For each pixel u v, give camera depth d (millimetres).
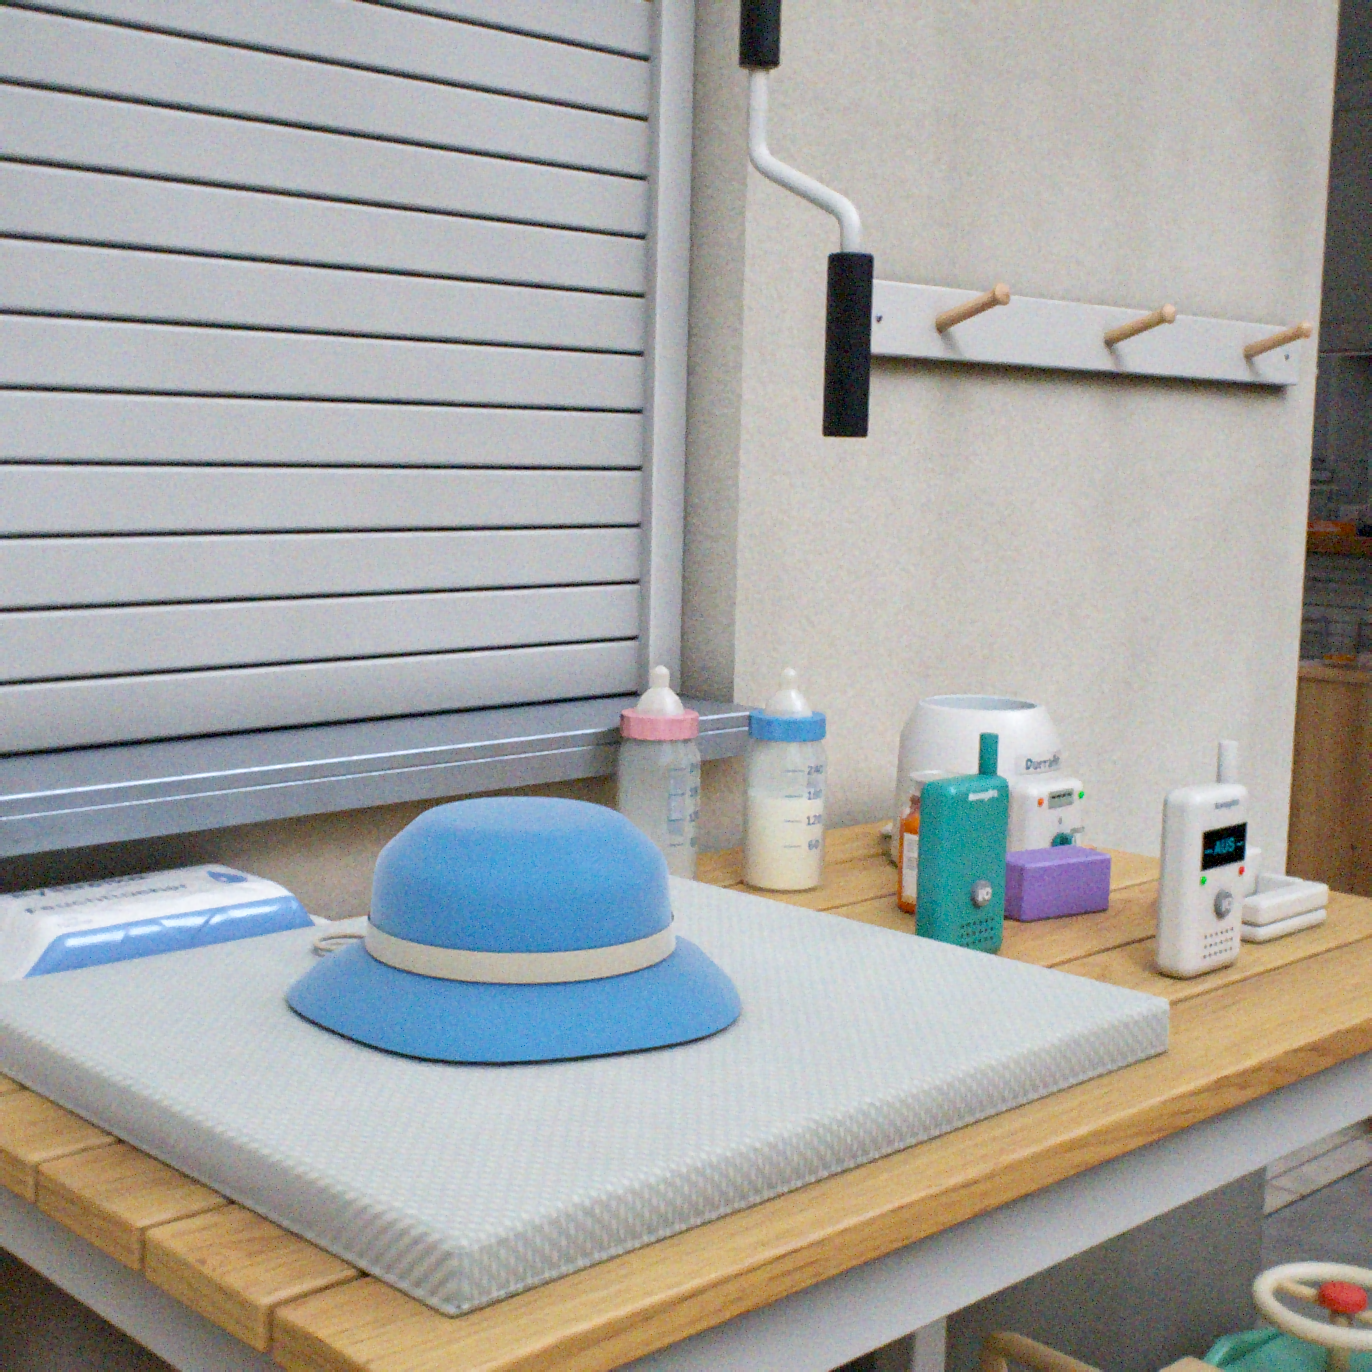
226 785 1166
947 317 1617
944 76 1628
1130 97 1818
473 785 1299
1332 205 5379
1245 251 1986
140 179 1215
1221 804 1160
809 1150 821
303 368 1310
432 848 938
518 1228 709
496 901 912
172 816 1143
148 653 1251
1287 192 2032
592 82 1458
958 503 1702
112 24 1218
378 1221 721
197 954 1060
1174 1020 1081
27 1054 921
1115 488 1868
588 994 915
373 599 1370
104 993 982
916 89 1605
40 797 1084
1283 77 2002
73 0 1171
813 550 1576
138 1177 819
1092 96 1776
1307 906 1288
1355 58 5638
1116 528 1876
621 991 923
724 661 1534
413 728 1354
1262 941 1253
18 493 1179
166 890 1110
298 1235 761
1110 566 1876
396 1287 715
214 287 1257
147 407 1233
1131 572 1903
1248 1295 2226
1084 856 1321
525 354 1441
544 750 1339
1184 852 1151
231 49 1248
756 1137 802
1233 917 1185
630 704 1505
